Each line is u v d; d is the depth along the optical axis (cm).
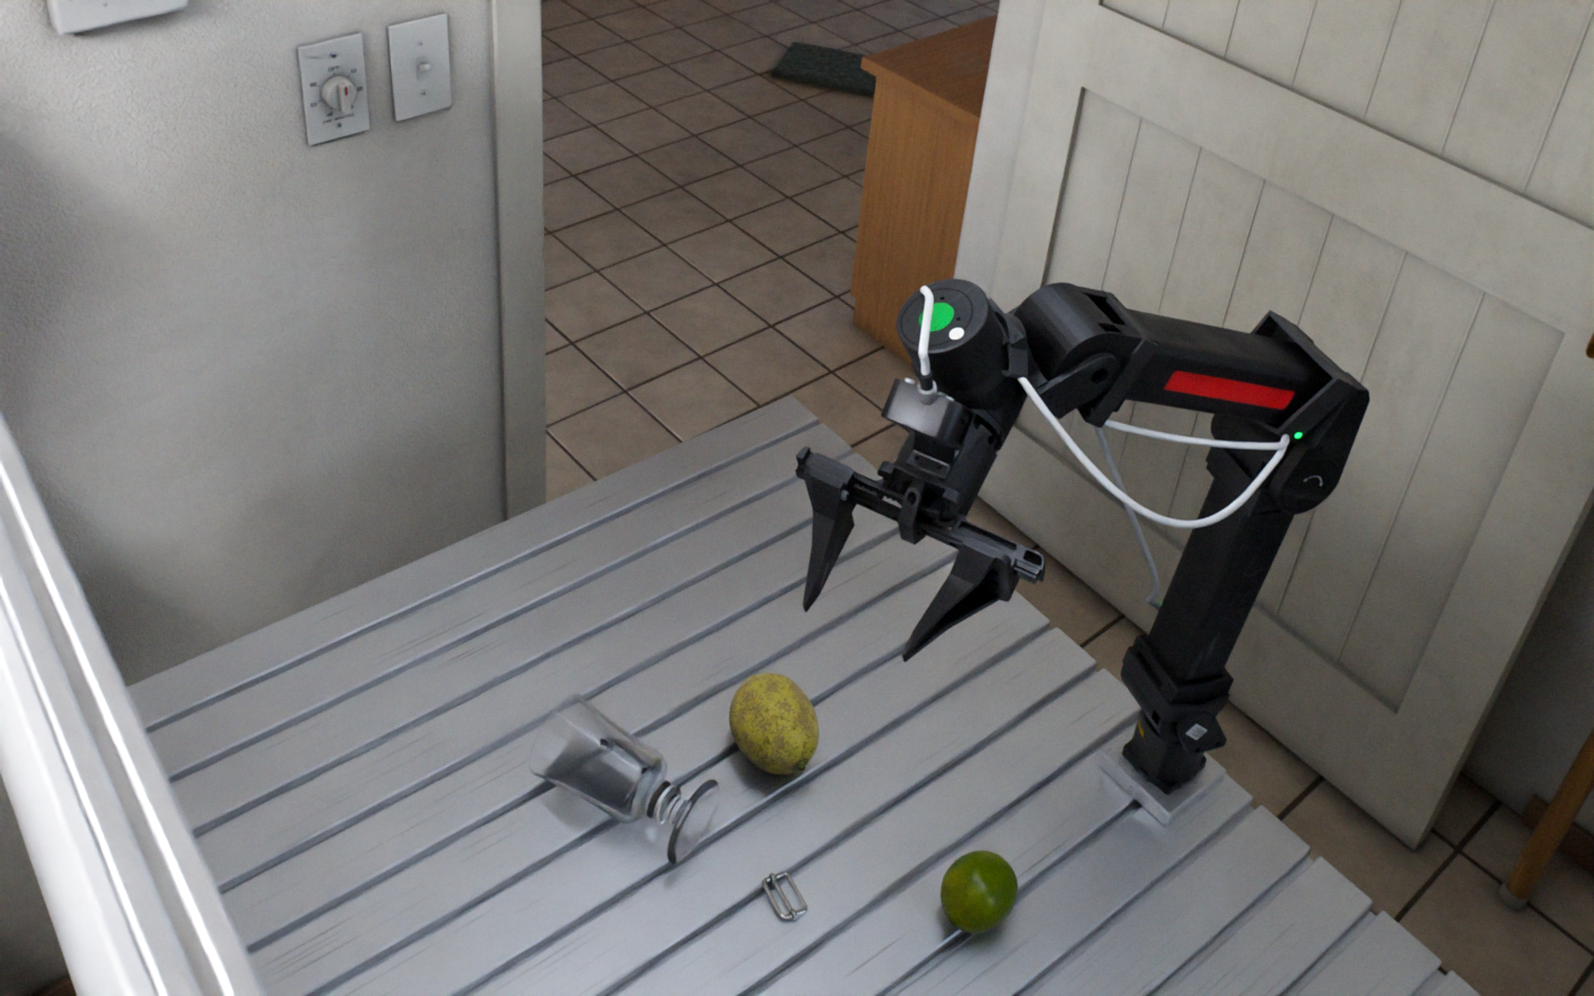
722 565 148.3
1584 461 175.1
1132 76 216.3
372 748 127.9
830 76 427.8
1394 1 180.5
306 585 178.4
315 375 164.7
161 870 34.8
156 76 136.6
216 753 125.3
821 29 463.4
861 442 287.7
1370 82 186.2
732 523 153.0
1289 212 201.7
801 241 351.4
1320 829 216.2
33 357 141.2
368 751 126.3
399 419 176.1
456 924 112.9
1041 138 235.1
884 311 312.1
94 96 133.6
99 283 142.3
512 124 165.4
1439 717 202.5
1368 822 217.6
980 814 124.2
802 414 169.3
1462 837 216.2
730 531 152.0
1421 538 198.4
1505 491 184.9
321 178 153.5
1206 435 225.3
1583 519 180.2
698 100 414.5
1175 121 212.1
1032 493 261.2
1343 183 192.2
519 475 193.1
